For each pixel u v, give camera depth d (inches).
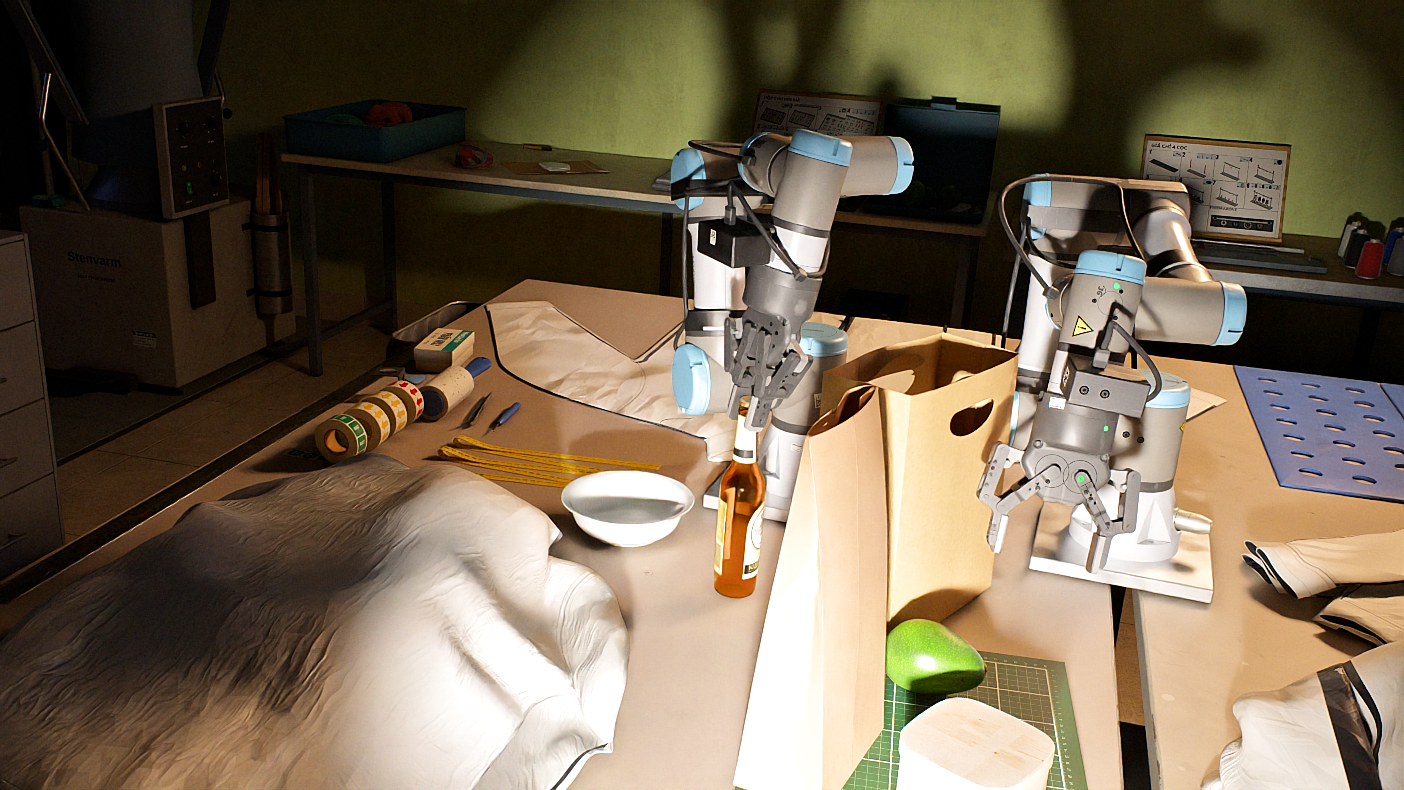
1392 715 40.34
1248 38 163.10
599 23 183.73
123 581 43.21
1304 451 76.73
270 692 40.62
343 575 44.57
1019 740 42.76
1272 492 70.98
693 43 181.14
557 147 191.11
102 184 171.19
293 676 41.12
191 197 166.28
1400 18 158.31
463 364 84.07
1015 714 48.56
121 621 41.65
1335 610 56.08
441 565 46.04
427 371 82.14
